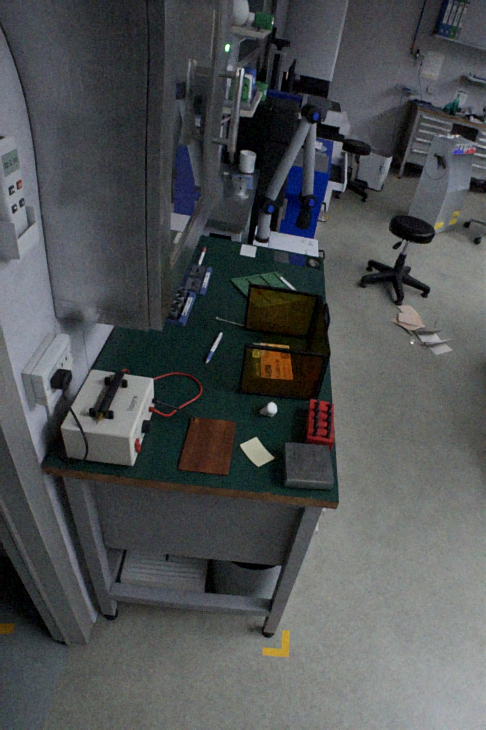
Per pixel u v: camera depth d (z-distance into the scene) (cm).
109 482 90.4
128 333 121.4
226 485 92.1
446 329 317.0
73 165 67.9
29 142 64.3
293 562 114.9
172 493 103.0
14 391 72.9
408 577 173.2
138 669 132.3
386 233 427.1
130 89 61.1
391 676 145.1
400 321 308.2
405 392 256.4
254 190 203.5
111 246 76.9
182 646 140.2
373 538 182.9
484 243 459.9
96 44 57.5
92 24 56.3
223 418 105.4
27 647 129.4
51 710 119.9
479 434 242.0
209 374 115.7
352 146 448.2
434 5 491.9
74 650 131.9
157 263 79.3
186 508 106.8
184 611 148.5
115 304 84.4
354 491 198.3
